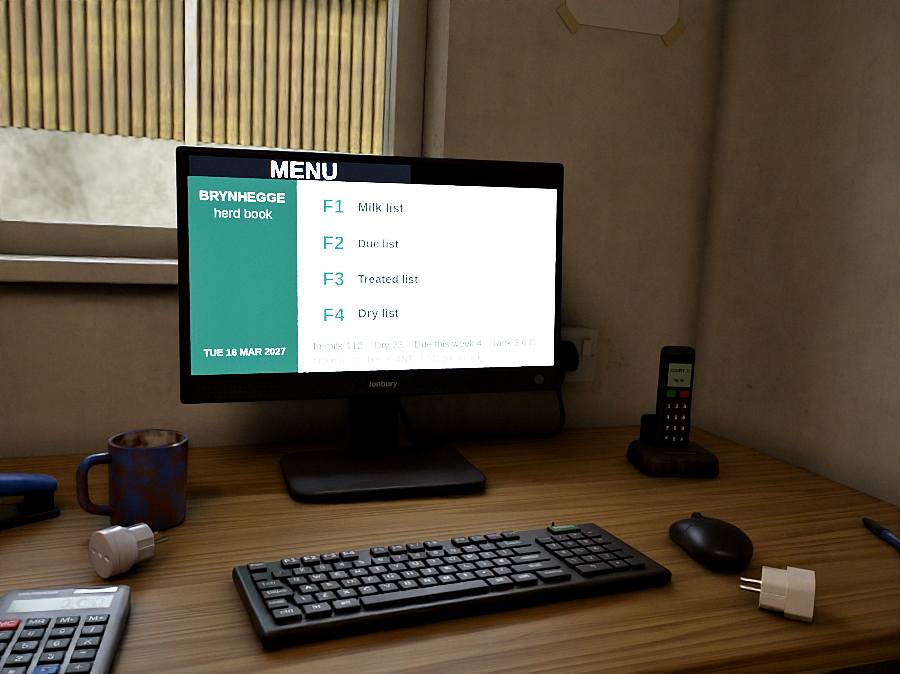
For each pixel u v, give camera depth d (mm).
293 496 1033
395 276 1103
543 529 932
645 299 1501
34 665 624
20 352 1159
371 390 1106
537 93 1372
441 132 1337
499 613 765
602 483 1160
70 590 730
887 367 1169
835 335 1251
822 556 940
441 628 732
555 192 1157
